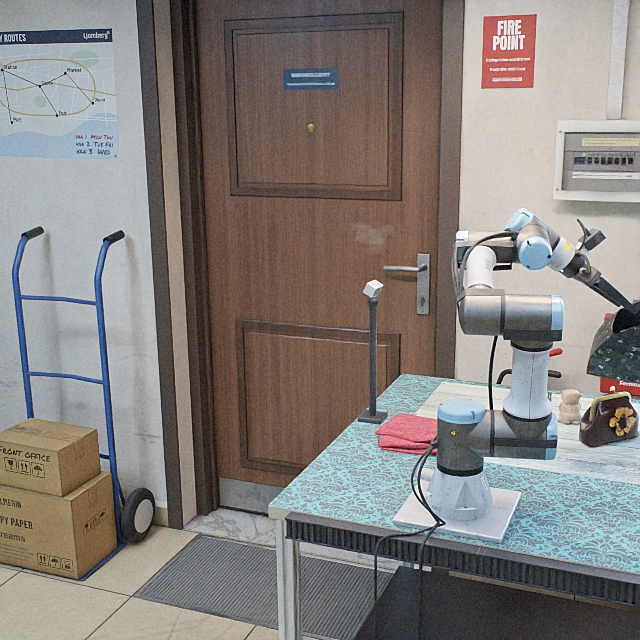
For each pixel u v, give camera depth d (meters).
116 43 2.950
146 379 3.238
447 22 2.523
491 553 1.534
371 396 2.144
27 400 3.203
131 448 3.341
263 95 3.001
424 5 2.737
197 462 3.389
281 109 2.989
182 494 3.332
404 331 3.022
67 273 3.255
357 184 2.953
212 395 3.371
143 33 2.889
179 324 3.209
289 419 3.271
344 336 3.104
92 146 3.080
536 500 1.725
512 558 1.517
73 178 3.144
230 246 3.194
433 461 1.914
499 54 2.502
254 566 3.065
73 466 2.960
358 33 2.829
